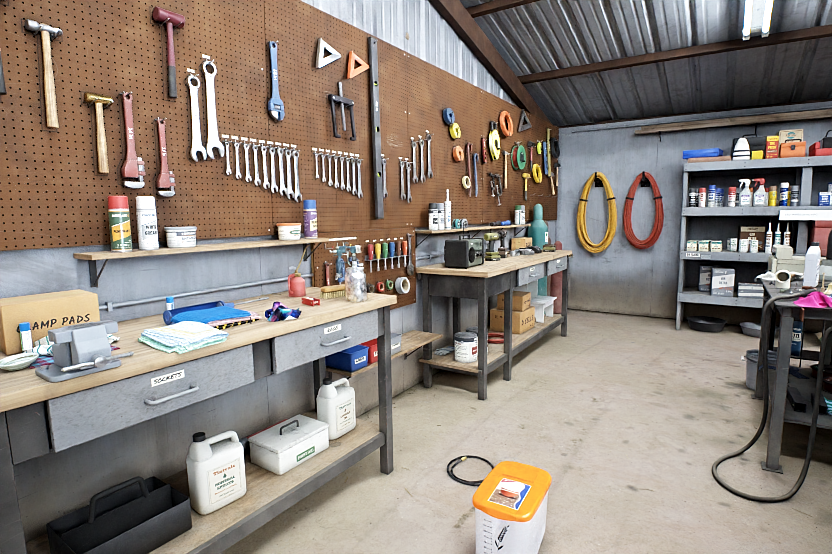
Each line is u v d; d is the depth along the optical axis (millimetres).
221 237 2100
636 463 2405
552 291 6070
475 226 4285
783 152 4427
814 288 2502
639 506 2045
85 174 1628
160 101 1833
